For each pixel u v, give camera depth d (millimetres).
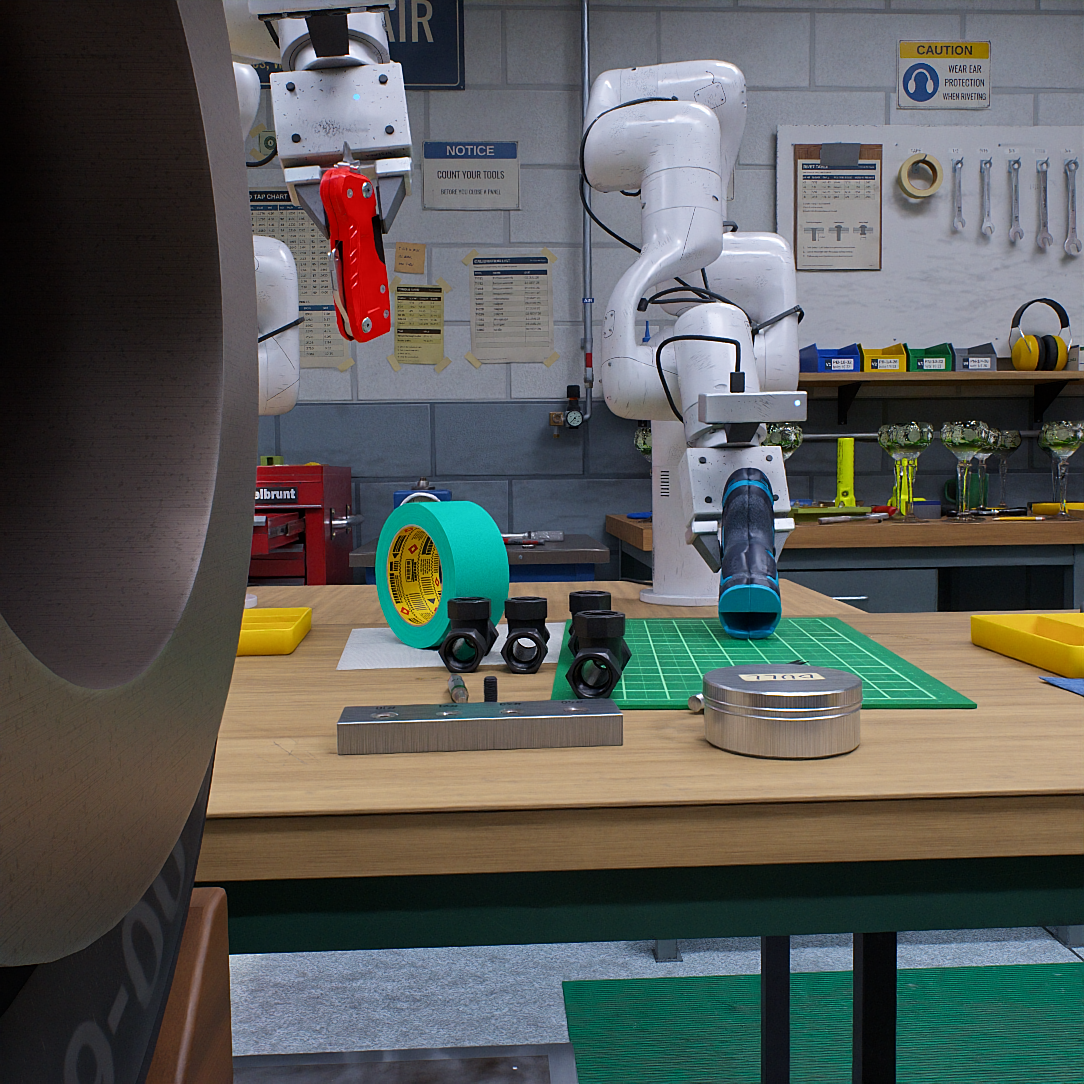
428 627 826
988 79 2838
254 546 1963
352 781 480
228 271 225
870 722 578
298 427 2805
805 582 2218
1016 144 2824
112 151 208
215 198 215
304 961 2262
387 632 924
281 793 463
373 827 444
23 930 123
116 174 211
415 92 2768
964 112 2844
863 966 1053
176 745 183
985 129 2818
